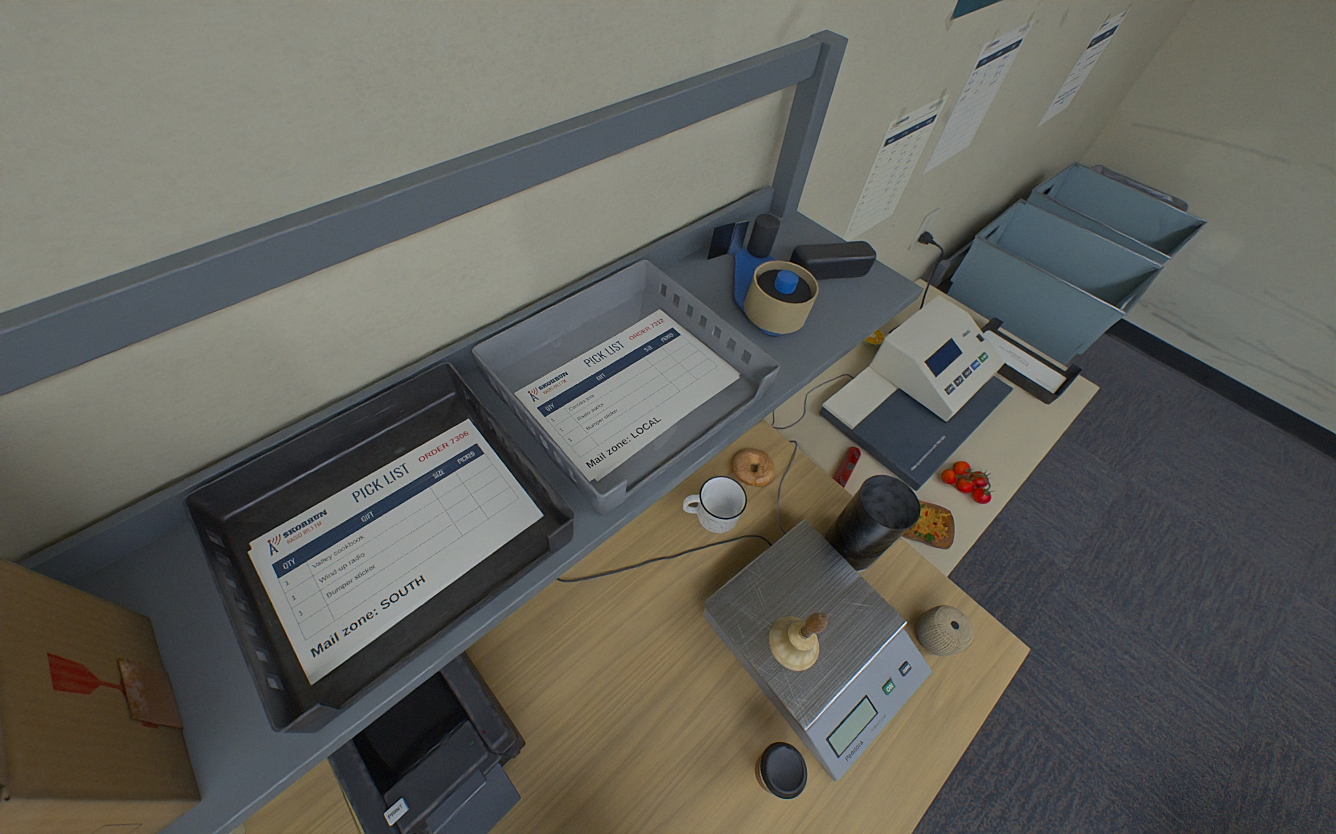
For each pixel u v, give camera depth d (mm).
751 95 621
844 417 1367
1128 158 2388
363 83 400
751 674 898
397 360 586
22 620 323
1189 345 2557
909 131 1081
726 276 744
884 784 833
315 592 455
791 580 943
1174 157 2275
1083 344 1653
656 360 633
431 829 669
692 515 1089
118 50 309
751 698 895
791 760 756
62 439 417
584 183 604
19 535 440
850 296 731
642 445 564
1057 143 2001
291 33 355
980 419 1400
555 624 950
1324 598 1988
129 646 399
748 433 1216
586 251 676
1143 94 2251
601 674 906
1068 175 2063
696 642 943
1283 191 2091
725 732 864
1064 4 1202
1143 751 1661
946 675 931
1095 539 2086
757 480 1121
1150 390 2570
